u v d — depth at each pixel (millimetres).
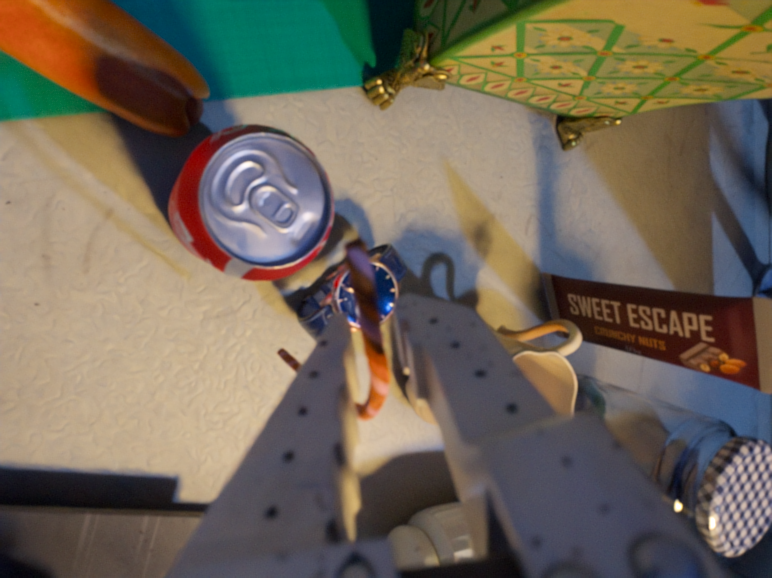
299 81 293
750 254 522
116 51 225
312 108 303
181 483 294
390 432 353
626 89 287
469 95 350
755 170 511
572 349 299
